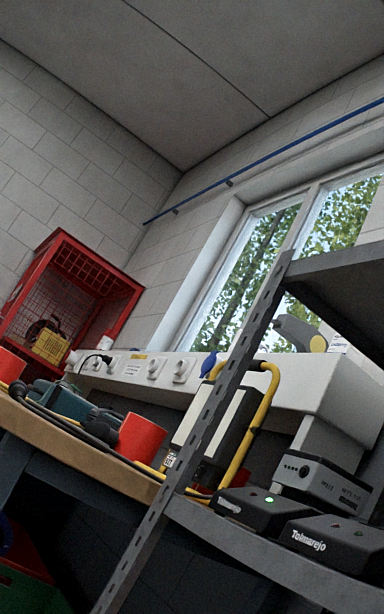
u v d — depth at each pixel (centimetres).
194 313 258.6
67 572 180.0
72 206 372.6
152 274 316.5
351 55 234.5
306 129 248.1
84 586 163.9
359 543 45.8
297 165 232.0
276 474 69.5
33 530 202.1
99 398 264.5
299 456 67.9
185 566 129.9
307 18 226.6
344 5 208.2
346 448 100.0
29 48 349.7
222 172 324.1
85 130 380.5
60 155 370.6
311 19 226.0
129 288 307.2
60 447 73.3
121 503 81.3
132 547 67.4
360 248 66.4
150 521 70.0
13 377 146.8
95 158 382.8
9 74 354.9
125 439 111.4
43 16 308.8
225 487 90.3
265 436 137.8
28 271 344.3
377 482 98.2
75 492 78.1
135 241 393.1
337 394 98.4
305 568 43.0
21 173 356.7
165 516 71.1
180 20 266.5
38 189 361.8
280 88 281.2
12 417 70.6
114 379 197.6
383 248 62.1
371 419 102.3
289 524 54.0
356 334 88.8
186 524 61.7
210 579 119.1
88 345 343.4
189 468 73.4
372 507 95.2
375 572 43.6
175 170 412.5
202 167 375.8
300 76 265.3
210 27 262.1
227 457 93.8
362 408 101.2
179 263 285.9
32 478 204.4
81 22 301.2
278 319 129.6
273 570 45.9
